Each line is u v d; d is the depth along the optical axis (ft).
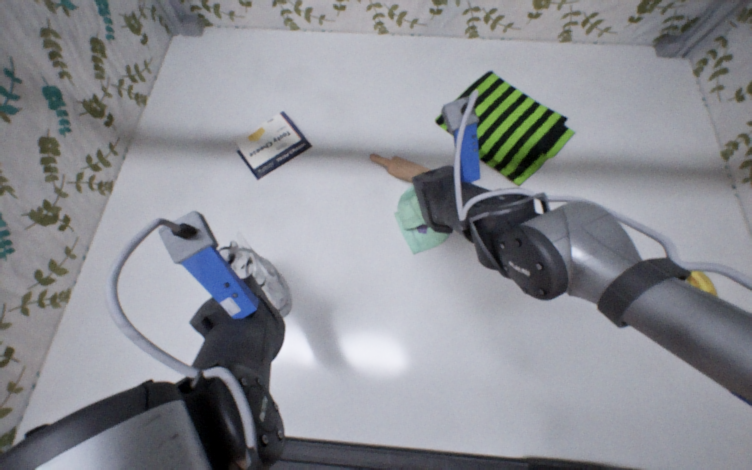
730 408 1.765
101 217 2.207
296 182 2.283
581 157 2.320
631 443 1.716
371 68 2.635
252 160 2.197
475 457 1.659
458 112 1.261
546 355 1.871
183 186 2.285
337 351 1.894
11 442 1.748
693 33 2.457
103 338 1.938
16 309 1.727
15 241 1.700
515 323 1.934
